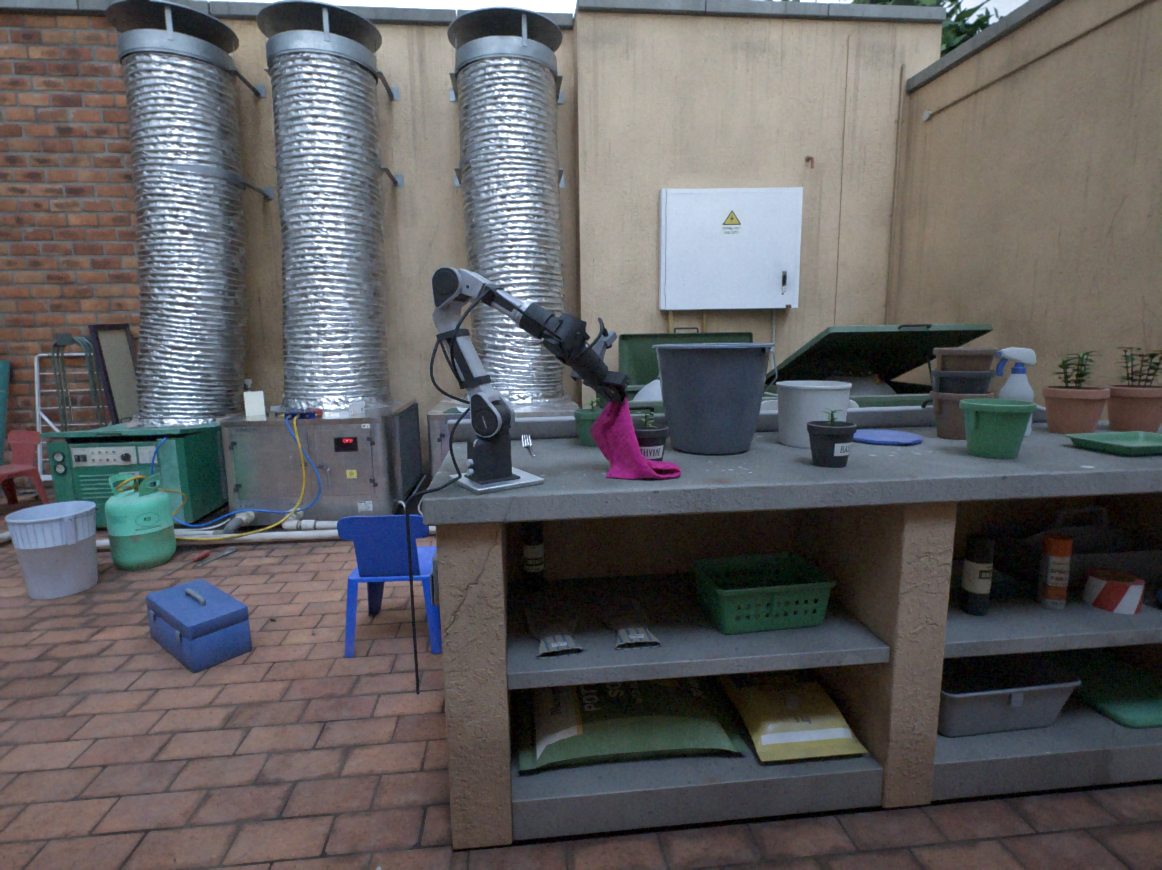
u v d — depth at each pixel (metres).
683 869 1.237
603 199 4.454
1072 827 1.323
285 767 1.550
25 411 4.533
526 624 1.463
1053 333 3.413
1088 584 1.521
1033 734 1.479
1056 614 1.468
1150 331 2.895
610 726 1.392
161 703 1.834
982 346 3.931
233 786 1.489
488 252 3.933
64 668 2.042
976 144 3.928
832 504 1.222
